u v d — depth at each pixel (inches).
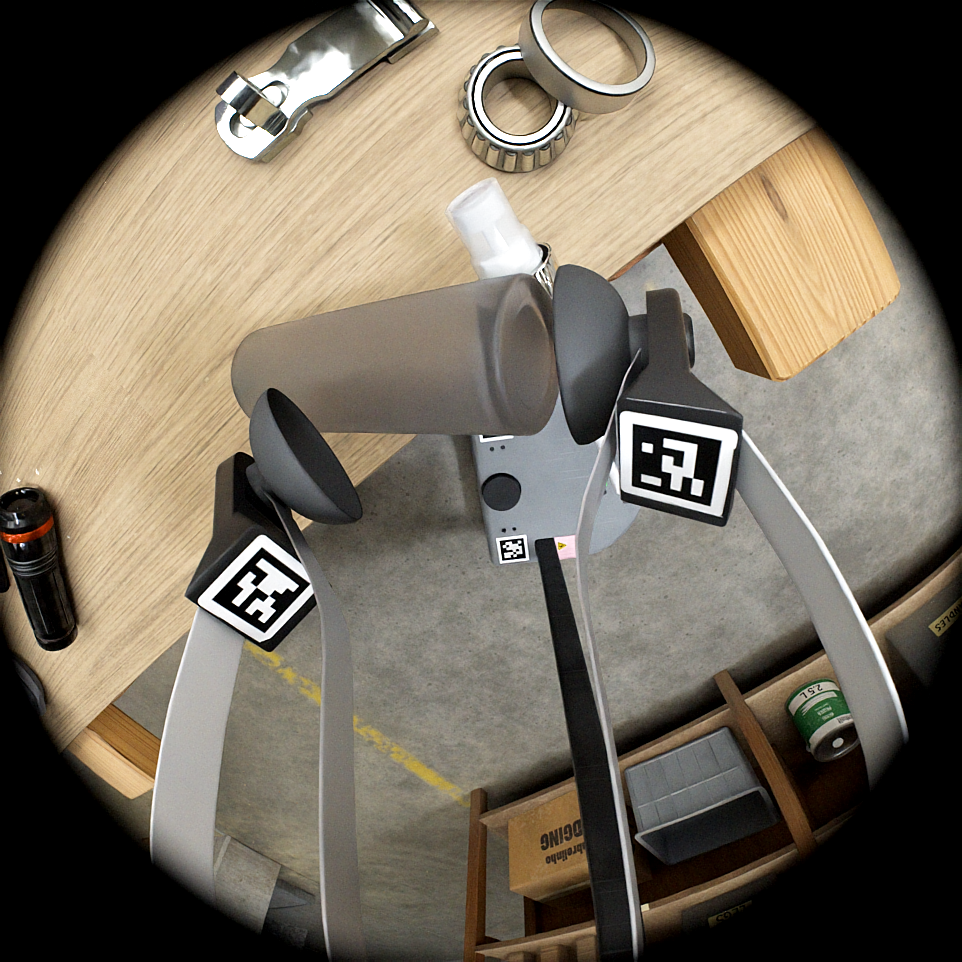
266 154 5.70
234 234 6.38
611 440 3.07
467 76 5.19
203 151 5.85
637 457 2.92
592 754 17.30
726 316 8.32
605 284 3.37
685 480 2.81
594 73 5.38
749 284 7.46
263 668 48.88
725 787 39.08
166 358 7.21
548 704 49.78
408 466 38.00
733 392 34.53
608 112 5.23
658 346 2.88
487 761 54.64
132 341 7.08
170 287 6.71
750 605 43.35
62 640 9.13
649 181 5.97
